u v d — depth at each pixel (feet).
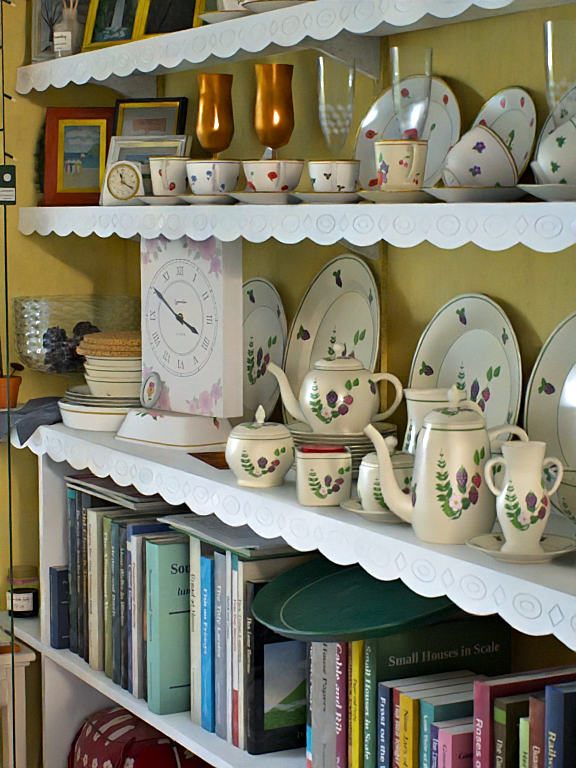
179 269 8.866
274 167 7.996
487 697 6.158
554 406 6.983
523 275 7.237
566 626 5.386
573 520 6.210
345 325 8.478
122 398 9.381
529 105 7.082
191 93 10.061
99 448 8.852
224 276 8.615
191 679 8.431
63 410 9.543
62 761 10.067
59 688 10.018
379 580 7.433
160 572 8.492
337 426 7.677
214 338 8.684
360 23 6.902
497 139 6.488
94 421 9.370
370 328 8.229
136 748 9.348
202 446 8.708
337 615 7.123
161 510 9.392
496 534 6.108
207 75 9.232
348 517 6.746
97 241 10.937
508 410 7.269
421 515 6.203
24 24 10.589
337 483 6.979
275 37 7.538
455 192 6.474
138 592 8.794
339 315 8.559
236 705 8.030
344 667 7.106
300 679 8.006
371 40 8.077
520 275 7.256
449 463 6.150
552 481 6.900
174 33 8.498
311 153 8.815
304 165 8.887
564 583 5.545
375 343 8.031
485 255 7.477
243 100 9.469
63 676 10.024
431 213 6.513
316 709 7.409
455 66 7.614
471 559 5.921
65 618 9.849
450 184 6.604
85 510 9.468
